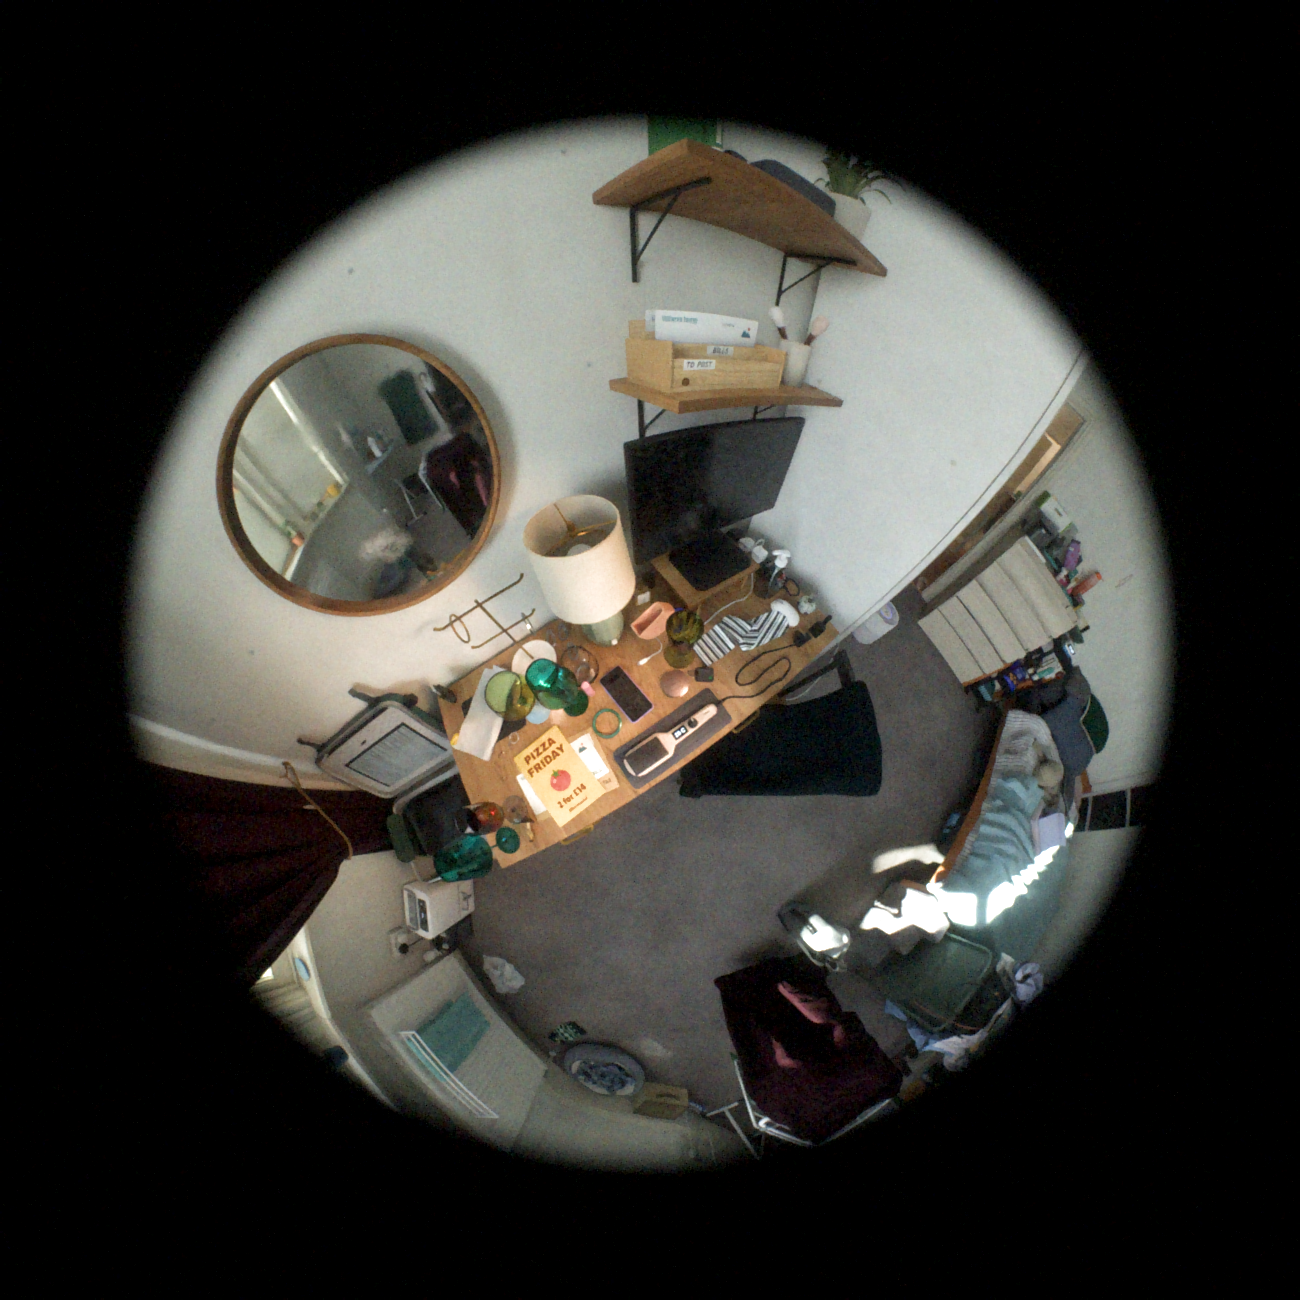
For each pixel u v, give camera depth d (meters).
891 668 1.455
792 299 0.265
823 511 0.658
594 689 0.679
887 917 0.662
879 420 0.363
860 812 1.086
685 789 0.797
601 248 0.132
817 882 0.943
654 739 0.591
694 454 0.410
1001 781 0.686
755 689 0.672
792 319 0.314
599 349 0.282
